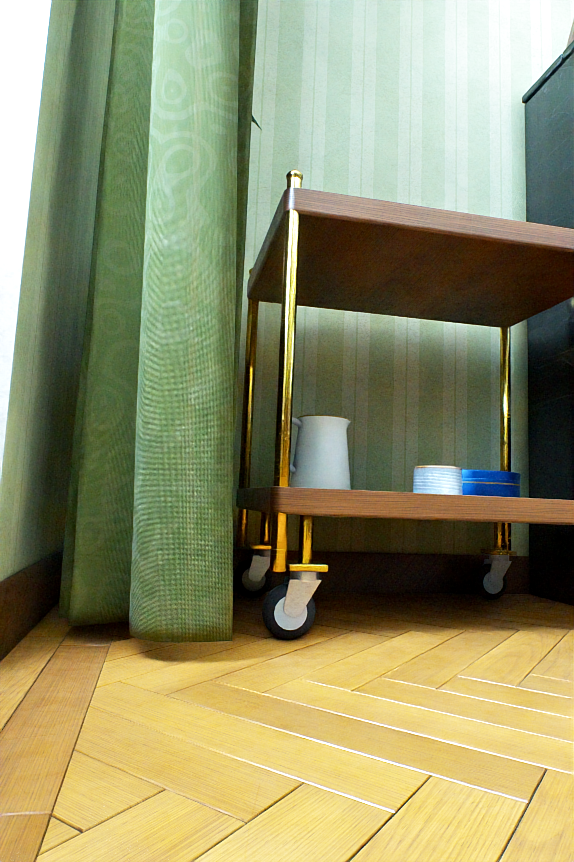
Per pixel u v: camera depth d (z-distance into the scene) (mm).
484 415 1485
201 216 785
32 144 737
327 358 1419
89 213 1219
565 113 1410
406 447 1434
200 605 727
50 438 970
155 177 790
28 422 808
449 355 1484
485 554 1445
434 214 956
